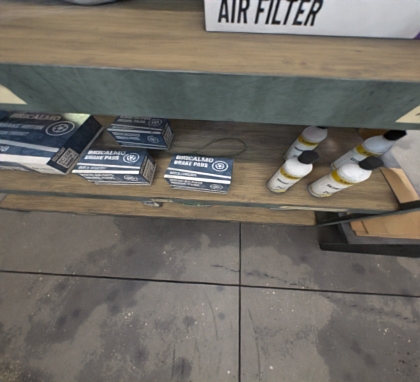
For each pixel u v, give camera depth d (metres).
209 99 0.127
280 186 0.409
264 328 0.672
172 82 0.115
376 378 0.602
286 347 0.643
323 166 0.512
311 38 0.149
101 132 0.577
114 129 0.467
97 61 0.114
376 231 0.687
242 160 0.519
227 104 0.130
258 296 0.732
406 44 0.145
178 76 0.110
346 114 0.133
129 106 0.138
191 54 0.124
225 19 0.144
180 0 0.222
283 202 0.440
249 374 0.601
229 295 0.732
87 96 0.130
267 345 0.645
